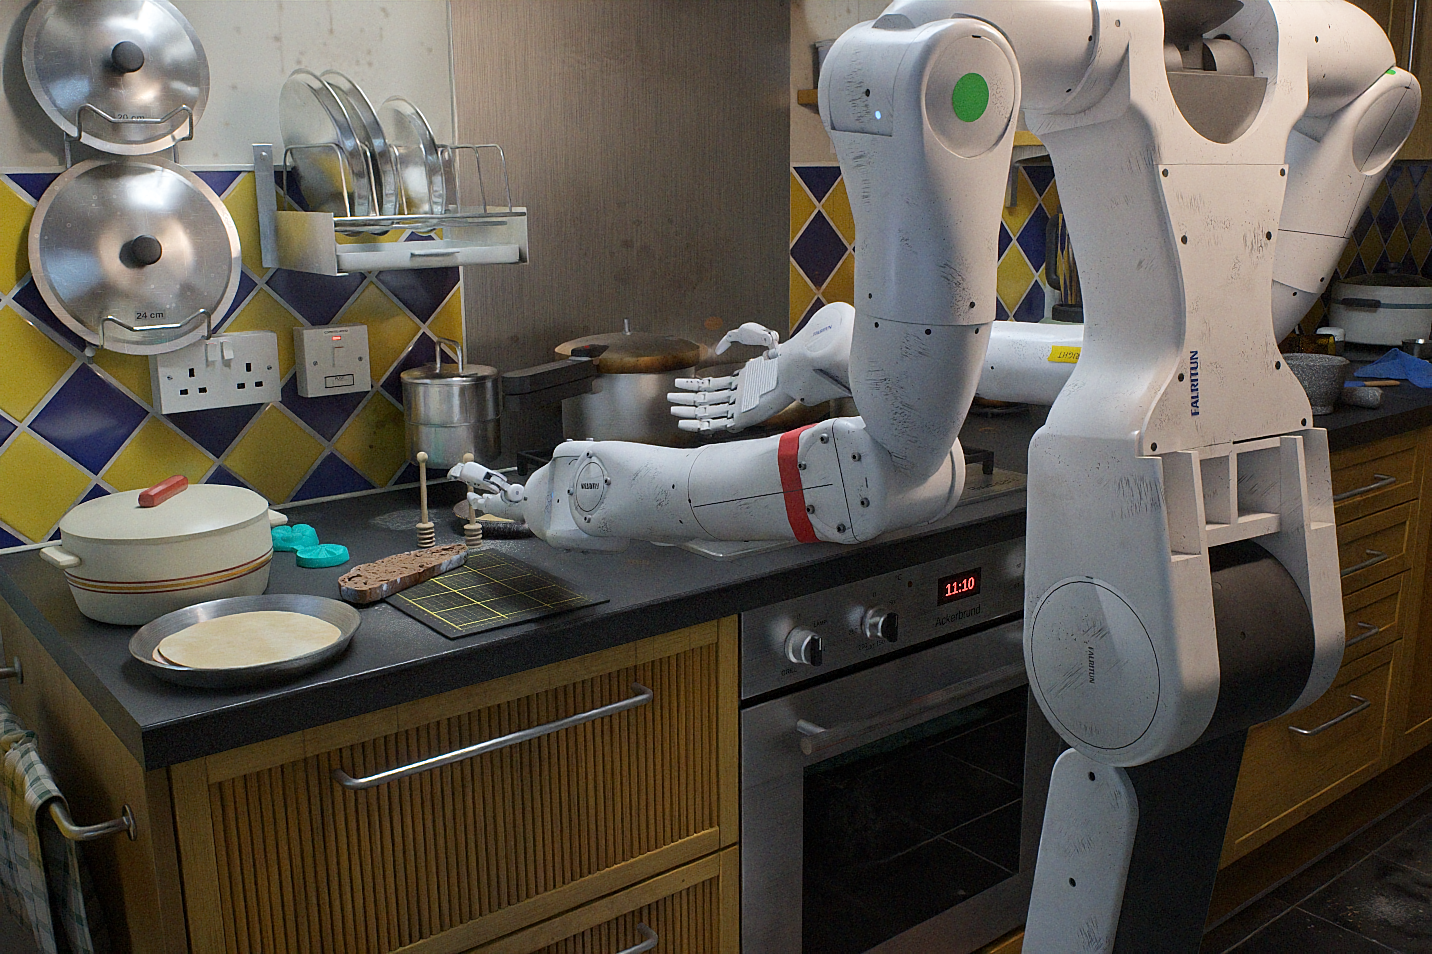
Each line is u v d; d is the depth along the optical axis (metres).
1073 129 0.929
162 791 1.061
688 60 1.975
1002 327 1.302
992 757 1.751
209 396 1.589
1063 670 0.998
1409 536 2.443
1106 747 0.969
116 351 1.506
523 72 1.809
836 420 0.902
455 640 1.216
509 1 1.777
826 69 0.868
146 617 1.251
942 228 0.823
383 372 1.760
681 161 1.999
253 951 1.138
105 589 1.240
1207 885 1.081
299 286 1.669
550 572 1.421
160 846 1.068
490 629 1.238
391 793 1.196
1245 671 0.942
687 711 1.403
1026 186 2.508
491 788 1.264
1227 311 0.946
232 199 1.598
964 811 1.733
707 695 1.416
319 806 1.154
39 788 1.149
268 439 1.678
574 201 1.894
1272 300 1.119
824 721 1.534
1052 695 1.012
